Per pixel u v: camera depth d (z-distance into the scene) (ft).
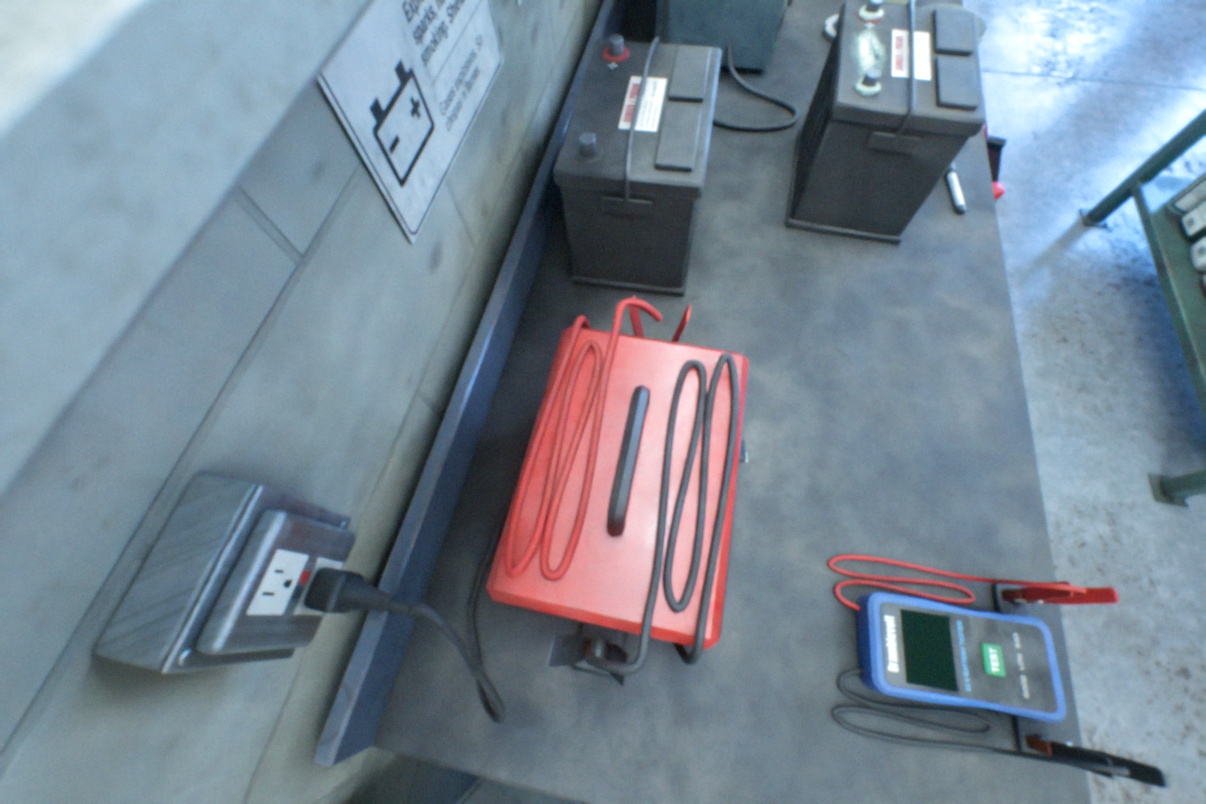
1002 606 1.686
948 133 1.875
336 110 1.116
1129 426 5.039
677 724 1.593
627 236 2.025
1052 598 1.473
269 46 0.183
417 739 1.599
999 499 1.867
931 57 1.972
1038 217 6.267
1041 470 4.875
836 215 2.348
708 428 1.380
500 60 1.874
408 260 1.521
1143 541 4.559
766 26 2.745
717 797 1.509
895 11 2.116
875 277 2.329
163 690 0.956
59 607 0.757
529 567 1.259
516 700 1.637
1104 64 7.522
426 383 1.771
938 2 3.277
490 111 1.888
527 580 1.245
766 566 1.791
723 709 1.607
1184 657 4.153
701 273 2.374
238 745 1.177
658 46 2.065
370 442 1.493
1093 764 1.238
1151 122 6.942
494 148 1.980
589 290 2.353
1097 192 6.415
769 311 2.267
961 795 1.492
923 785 1.505
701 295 2.318
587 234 2.055
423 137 1.467
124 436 0.805
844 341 2.185
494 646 1.708
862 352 2.158
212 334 0.926
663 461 1.349
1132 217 6.216
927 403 2.045
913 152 1.967
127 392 0.798
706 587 1.198
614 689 1.641
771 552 1.812
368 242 1.320
